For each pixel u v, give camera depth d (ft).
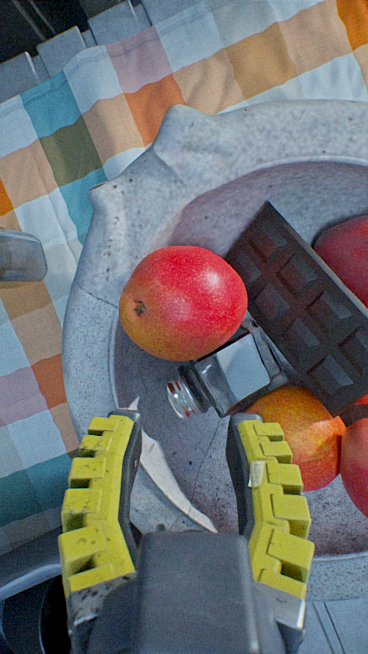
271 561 0.443
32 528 1.418
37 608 1.065
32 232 1.325
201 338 0.905
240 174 0.958
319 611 1.399
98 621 0.385
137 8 1.277
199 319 0.879
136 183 0.990
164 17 1.236
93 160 1.282
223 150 0.958
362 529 1.067
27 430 1.387
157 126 1.262
